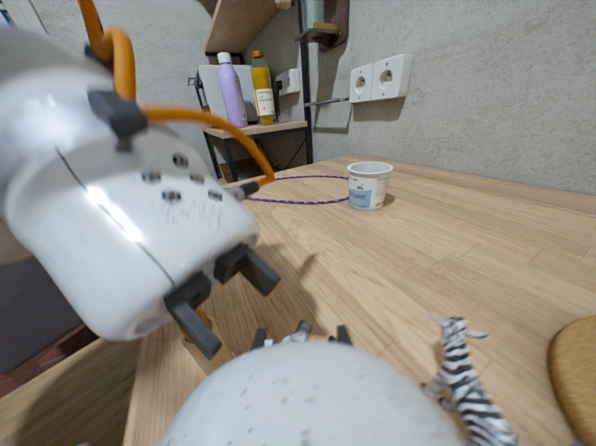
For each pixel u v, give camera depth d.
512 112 0.327
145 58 1.099
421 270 0.190
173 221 0.067
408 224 0.261
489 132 0.360
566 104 0.279
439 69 0.396
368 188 0.283
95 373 0.246
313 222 0.290
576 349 0.111
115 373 0.244
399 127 0.508
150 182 0.073
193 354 0.094
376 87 0.492
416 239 0.232
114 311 0.055
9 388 0.782
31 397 0.229
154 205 0.069
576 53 0.260
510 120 0.332
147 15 1.038
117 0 0.971
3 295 0.524
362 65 0.546
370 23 0.490
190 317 0.064
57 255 0.059
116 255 0.058
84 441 0.192
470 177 0.385
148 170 0.077
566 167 0.296
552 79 0.283
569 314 0.140
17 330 0.555
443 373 0.091
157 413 0.114
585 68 0.258
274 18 0.848
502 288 0.164
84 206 0.063
